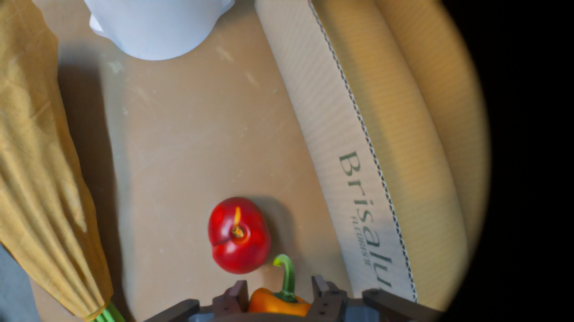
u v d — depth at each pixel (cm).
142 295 23.8
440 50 21.0
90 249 20.8
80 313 19.4
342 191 20.0
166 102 26.9
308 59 19.3
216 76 27.2
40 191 18.3
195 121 26.5
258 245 18.7
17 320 107.1
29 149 18.0
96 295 20.2
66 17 29.5
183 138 26.2
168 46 26.1
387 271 15.7
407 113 25.3
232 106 26.6
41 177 18.5
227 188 25.2
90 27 29.0
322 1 27.9
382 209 14.9
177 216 24.9
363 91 25.9
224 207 20.2
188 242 24.5
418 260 22.8
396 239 14.0
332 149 19.7
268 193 24.9
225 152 25.8
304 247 23.9
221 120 26.4
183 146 26.1
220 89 26.9
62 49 28.7
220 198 25.0
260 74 27.0
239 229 19.1
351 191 18.4
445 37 19.7
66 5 29.9
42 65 19.8
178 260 24.2
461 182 22.7
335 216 22.7
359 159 16.2
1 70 16.5
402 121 25.2
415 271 22.6
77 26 29.2
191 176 25.5
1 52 16.3
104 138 26.5
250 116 26.3
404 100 25.6
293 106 25.7
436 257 22.7
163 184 25.5
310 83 20.2
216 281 23.7
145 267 24.2
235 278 23.7
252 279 23.6
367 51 26.7
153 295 23.7
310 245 23.9
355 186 17.6
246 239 18.7
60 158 19.9
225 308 10.4
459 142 22.0
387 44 26.7
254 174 25.3
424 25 21.8
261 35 27.8
